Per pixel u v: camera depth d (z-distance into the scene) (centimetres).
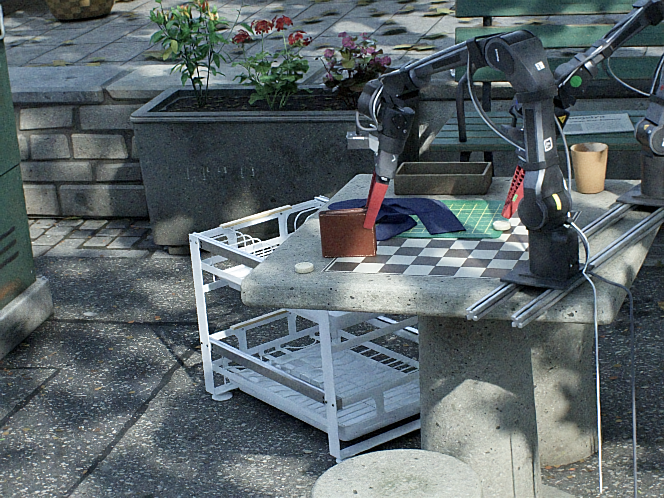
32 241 599.7
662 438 408.0
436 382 341.8
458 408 340.4
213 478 406.3
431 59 300.8
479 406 339.3
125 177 609.4
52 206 621.0
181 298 528.8
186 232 563.7
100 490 404.9
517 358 339.8
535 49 292.0
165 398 454.7
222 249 426.3
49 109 608.8
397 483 299.6
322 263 324.6
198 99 568.2
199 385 461.4
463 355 336.6
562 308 299.3
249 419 437.4
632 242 319.9
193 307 520.3
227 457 416.8
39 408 454.9
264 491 397.6
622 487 385.5
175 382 464.8
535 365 392.2
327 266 322.6
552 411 395.8
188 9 554.3
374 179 324.4
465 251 324.6
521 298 301.5
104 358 485.8
